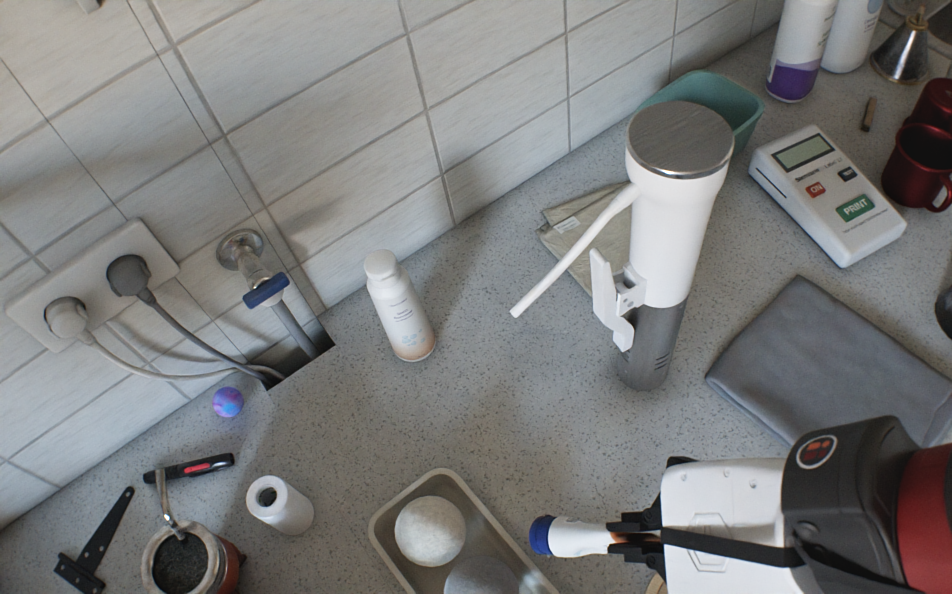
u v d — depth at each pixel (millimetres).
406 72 631
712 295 732
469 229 840
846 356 655
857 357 653
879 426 279
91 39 428
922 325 666
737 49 977
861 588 270
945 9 1003
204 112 527
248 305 602
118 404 680
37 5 388
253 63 525
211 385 756
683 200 412
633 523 444
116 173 511
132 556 648
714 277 745
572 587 577
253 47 515
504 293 776
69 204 500
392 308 647
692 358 691
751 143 858
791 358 663
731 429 639
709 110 418
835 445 287
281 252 689
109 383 652
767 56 959
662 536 401
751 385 652
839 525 273
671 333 582
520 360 722
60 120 451
